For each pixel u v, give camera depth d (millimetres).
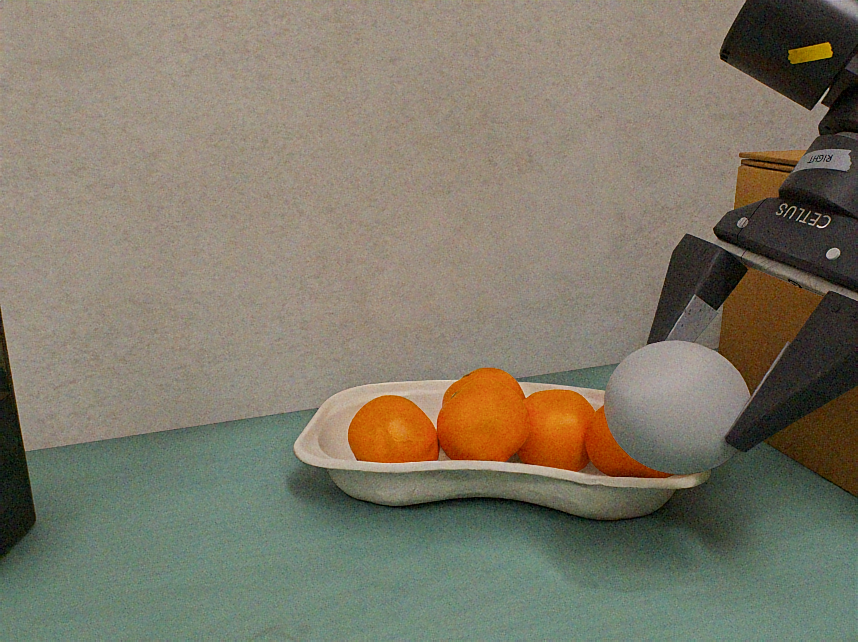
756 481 544
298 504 518
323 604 421
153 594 430
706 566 451
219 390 637
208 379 631
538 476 491
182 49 559
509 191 678
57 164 552
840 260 347
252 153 595
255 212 608
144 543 476
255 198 605
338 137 615
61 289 575
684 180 738
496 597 426
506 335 717
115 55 546
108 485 543
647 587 433
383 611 415
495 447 490
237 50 572
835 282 356
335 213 630
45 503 521
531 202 689
